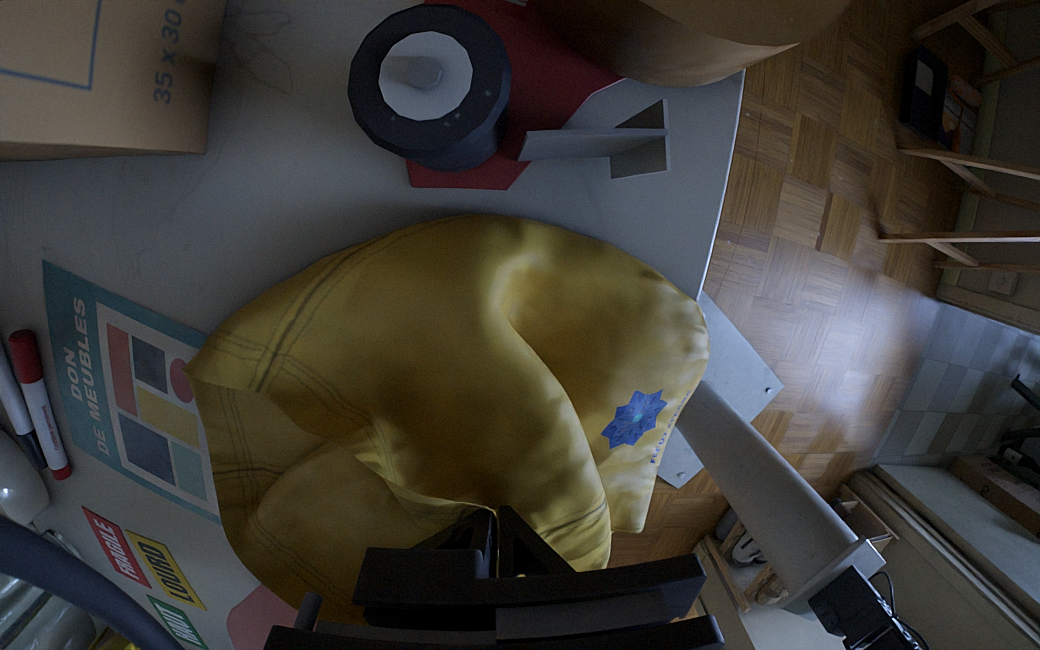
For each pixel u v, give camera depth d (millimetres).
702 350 157
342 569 159
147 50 77
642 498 175
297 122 123
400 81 74
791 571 465
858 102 765
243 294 144
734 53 80
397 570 81
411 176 131
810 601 417
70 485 188
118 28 64
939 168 817
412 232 126
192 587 223
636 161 103
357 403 156
